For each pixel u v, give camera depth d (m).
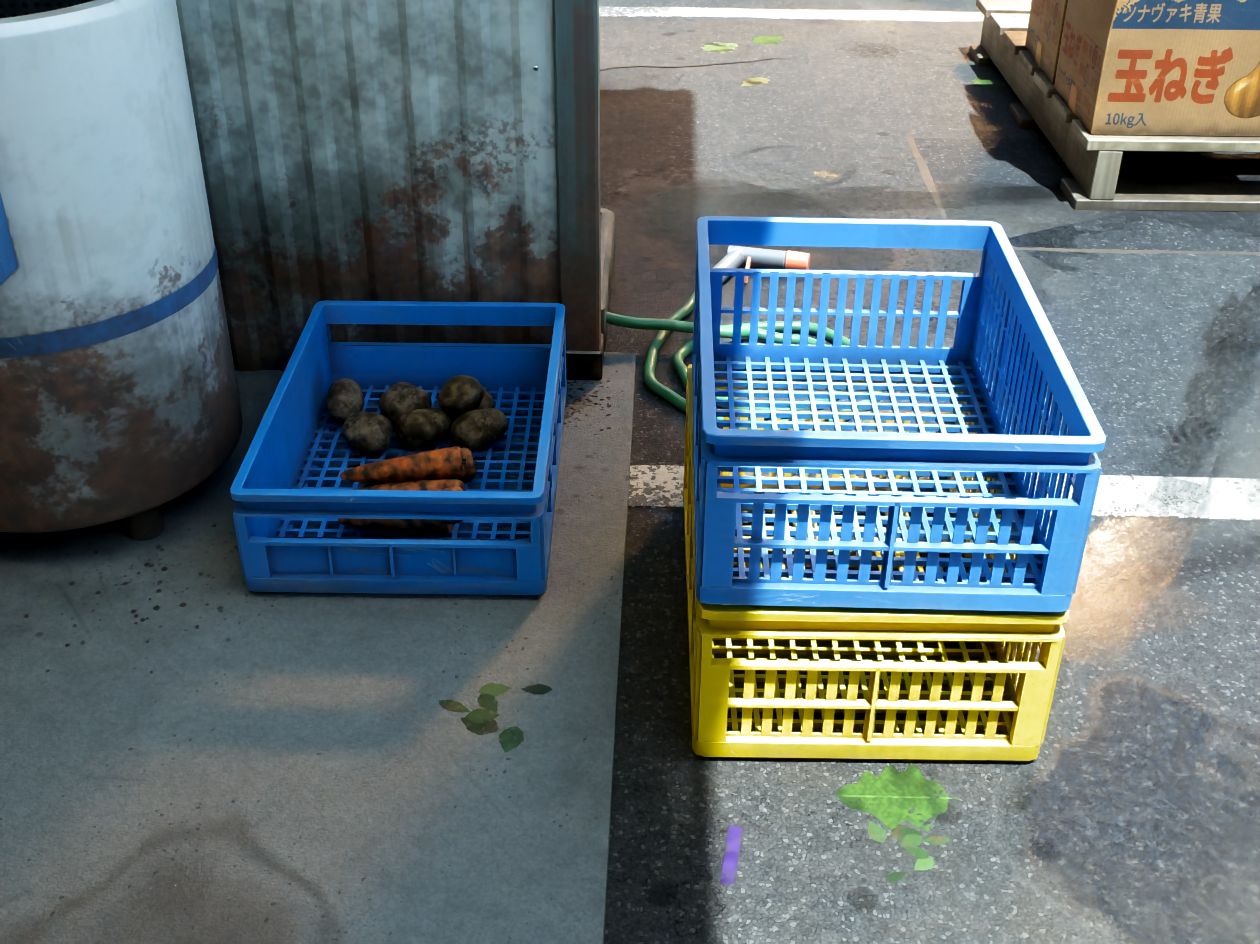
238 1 1.907
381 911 1.318
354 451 1.980
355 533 1.815
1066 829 1.415
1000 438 1.278
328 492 1.645
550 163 2.021
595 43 1.919
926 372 1.773
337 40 1.936
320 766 1.478
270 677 1.597
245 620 1.683
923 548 1.342
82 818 1.414
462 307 2.070
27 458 1.672
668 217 2.756
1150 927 1.313
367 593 1.730
